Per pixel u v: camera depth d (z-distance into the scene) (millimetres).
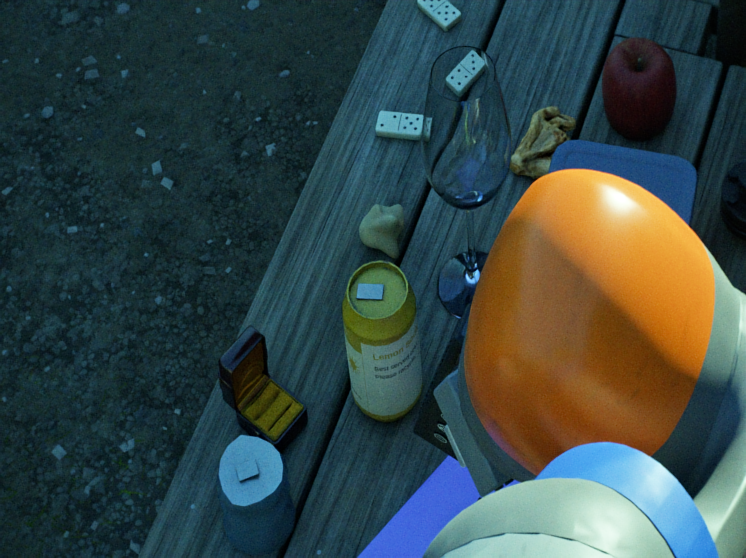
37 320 2706
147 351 2652
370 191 1753
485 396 885
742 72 1792
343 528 1540
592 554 734
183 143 2880
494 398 874
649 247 848
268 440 1577
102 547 2468
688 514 776
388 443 1585
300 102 2907
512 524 746
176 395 2601
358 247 1715
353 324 1519
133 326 2681
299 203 1754
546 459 876
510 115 1791
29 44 3048
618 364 836
